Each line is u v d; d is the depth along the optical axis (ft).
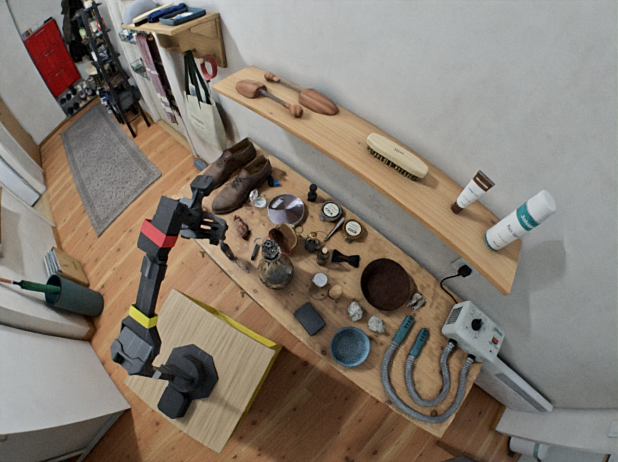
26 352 1.779
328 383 4.201
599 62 0.369
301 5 1.341
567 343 1.598
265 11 1.546
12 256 2.336
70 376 2.507
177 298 2.699
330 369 4.324
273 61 2.011
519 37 0.663
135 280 4.678
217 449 1.969
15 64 2.775
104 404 2.802
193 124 3.653
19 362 1.489
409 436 3.721
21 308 2.003
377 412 3.969
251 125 3.192
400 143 1.820
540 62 0.670
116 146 6.353
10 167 3.822
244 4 1.571
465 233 1.512
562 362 1.785
